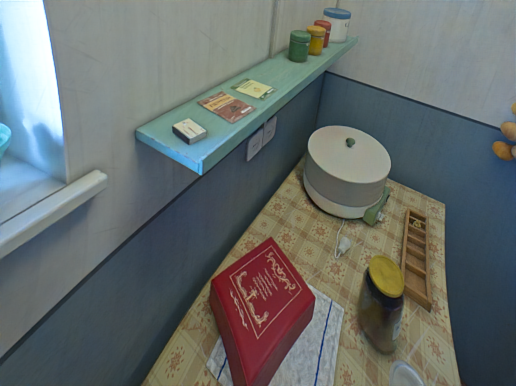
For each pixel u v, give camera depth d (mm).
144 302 727
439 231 1189
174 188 697
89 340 630
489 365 1477
